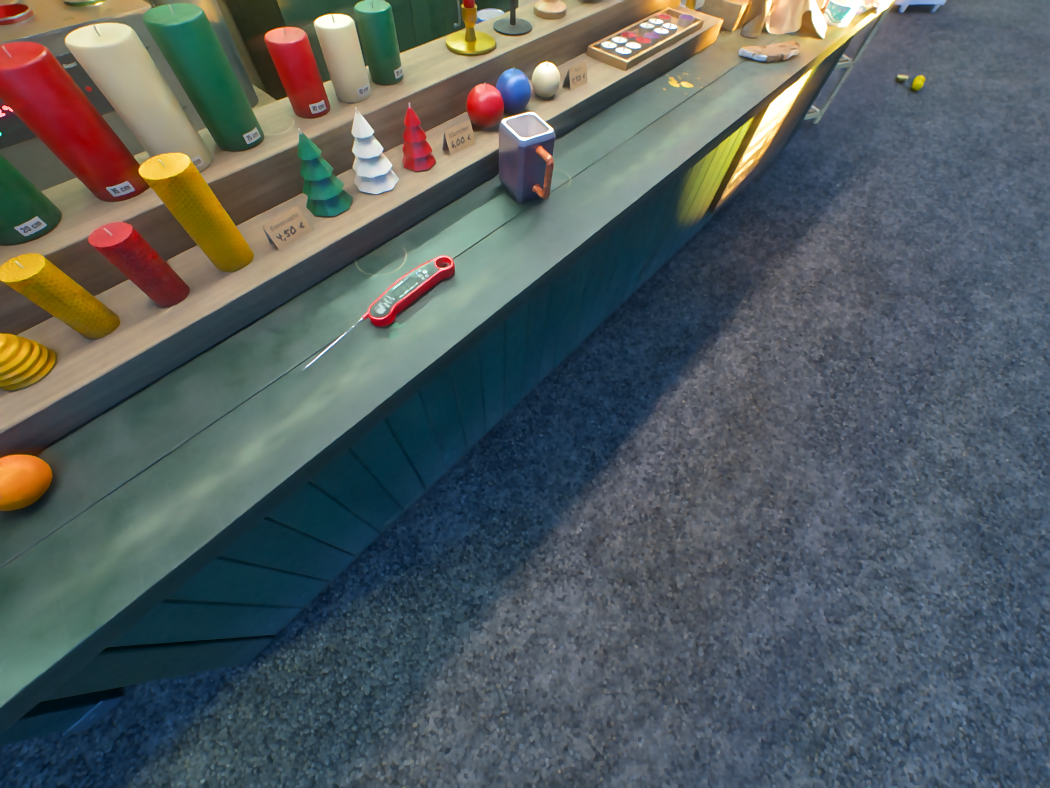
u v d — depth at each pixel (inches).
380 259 26.07
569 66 36.53
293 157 24.60
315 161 23.00
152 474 18.54
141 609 16.58
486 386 46.99
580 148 33.28
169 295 20.67
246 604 36.01
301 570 39.91
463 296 24.61
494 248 26.86
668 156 33.00
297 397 20.77
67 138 18.37
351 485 36.96
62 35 51.86
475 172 29.24
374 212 25.41
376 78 27.89
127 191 20.93
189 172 18.36
